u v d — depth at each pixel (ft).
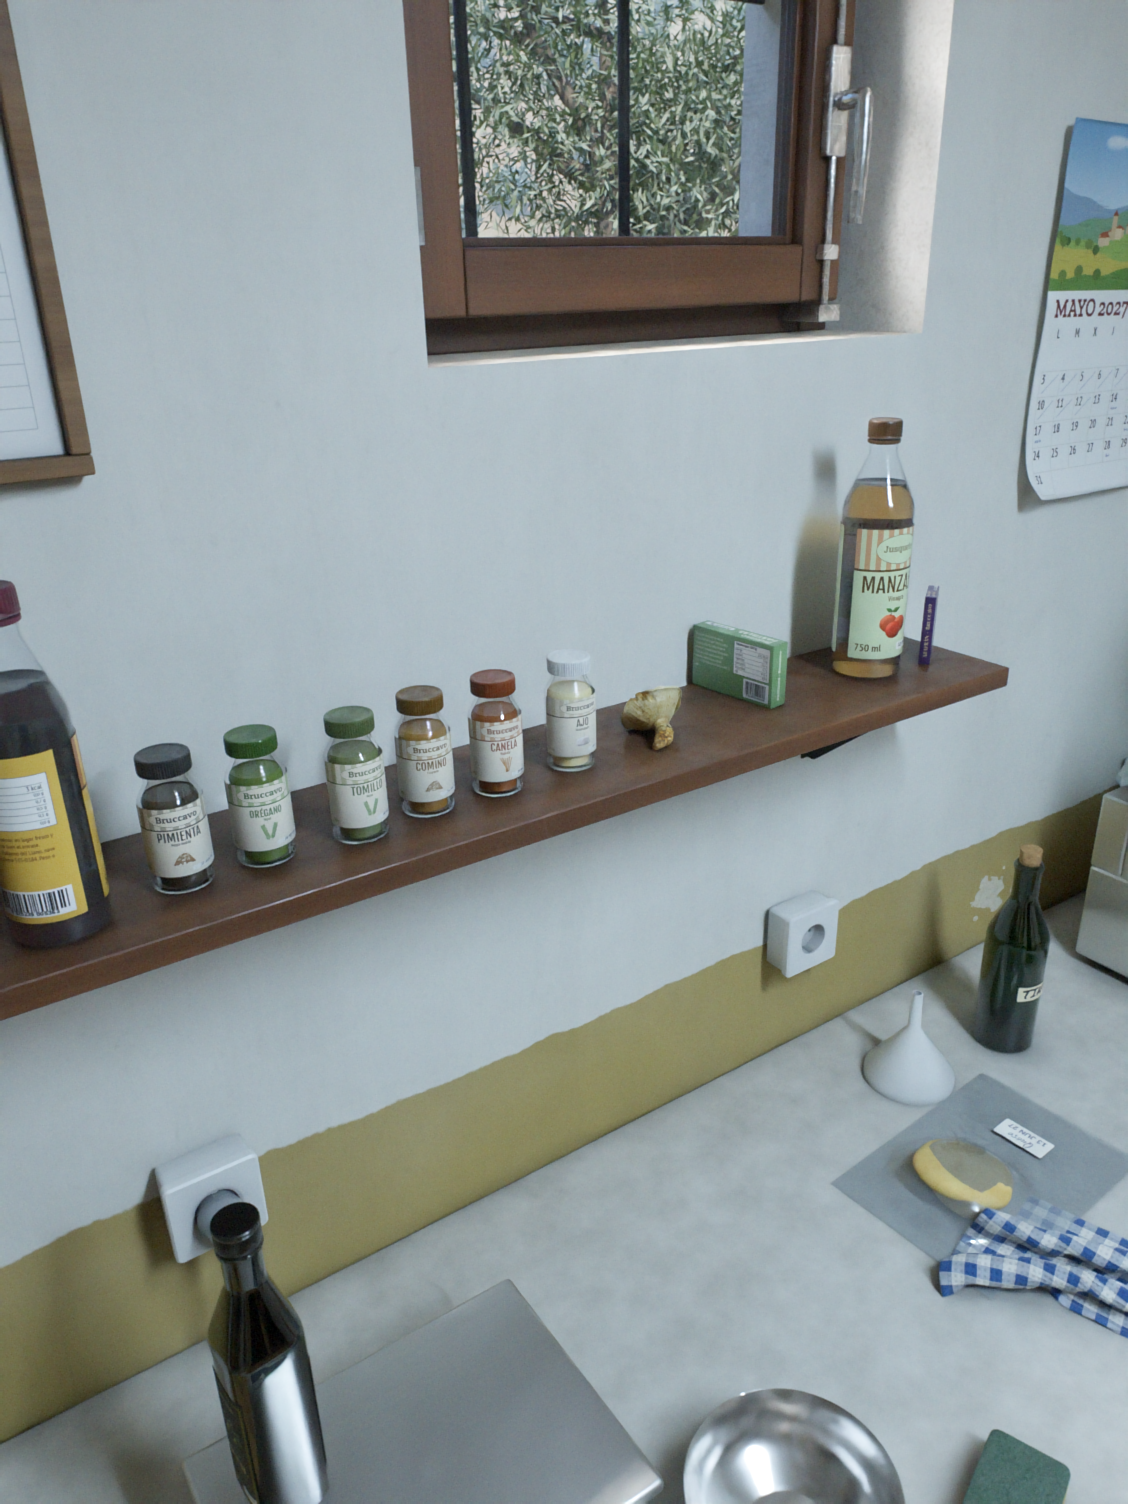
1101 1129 4.287
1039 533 4.737
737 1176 4.108
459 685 3.329
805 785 4.393
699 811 4.095
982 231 3.969
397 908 3.465
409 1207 3.900
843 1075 4.608
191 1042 3.200
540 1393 2.980
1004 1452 3.024
